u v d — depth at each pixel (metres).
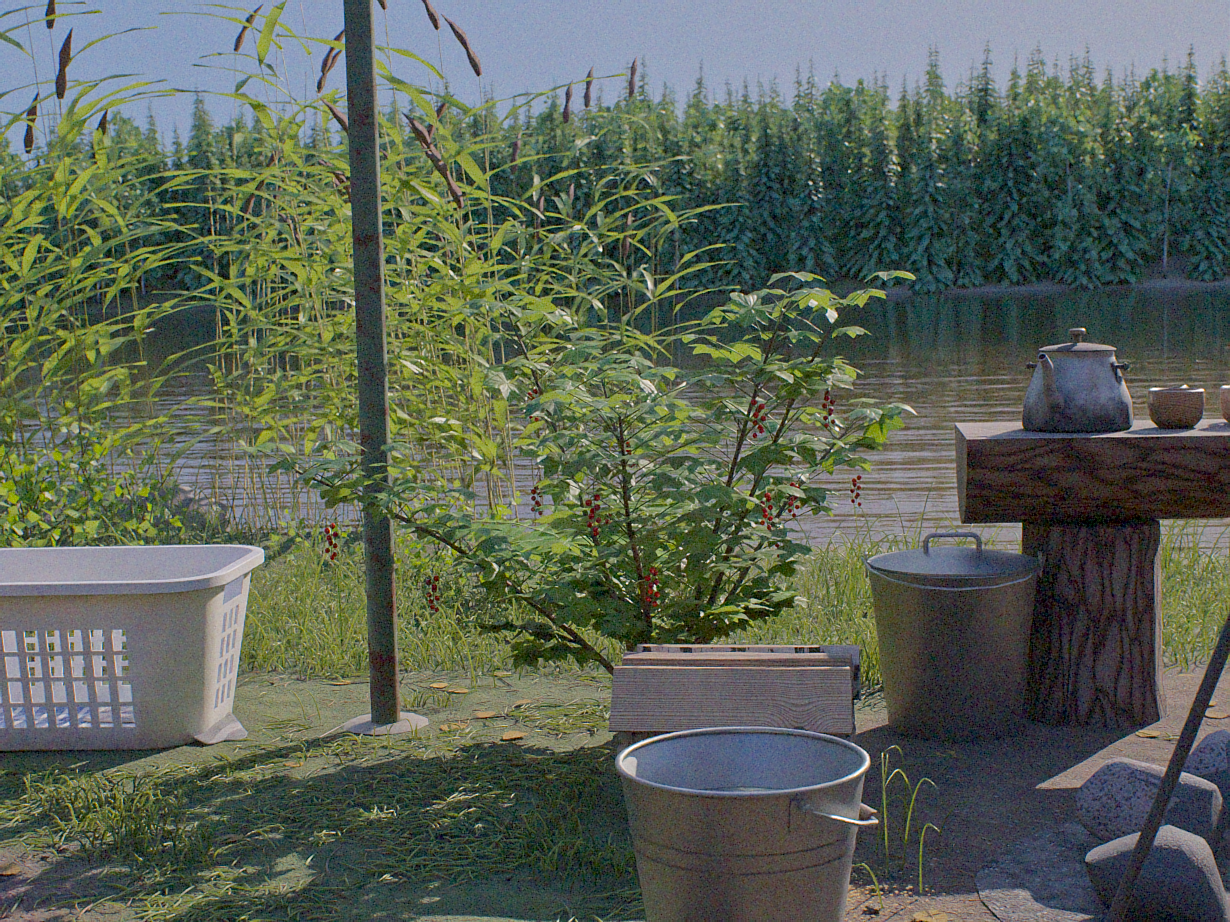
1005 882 2.048
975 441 2.691
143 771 2.638
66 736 2.766
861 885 2.068
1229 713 2.825
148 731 2.758
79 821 2.386
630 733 2.281
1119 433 2.722
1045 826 2.270
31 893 2.096
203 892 2.099
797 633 3.361
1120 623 2.743
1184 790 2.051
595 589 2.878
